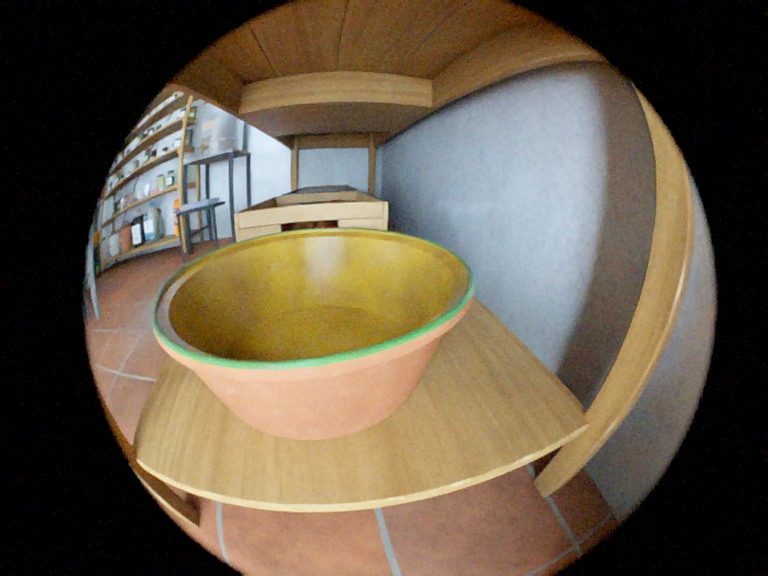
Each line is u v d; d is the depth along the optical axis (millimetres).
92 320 492
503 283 582
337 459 201
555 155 359
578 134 291
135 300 756
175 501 138
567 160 335
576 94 253
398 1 185
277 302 410
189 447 167
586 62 177
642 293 163
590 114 247
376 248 417
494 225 593
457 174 742
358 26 285
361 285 436
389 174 1646
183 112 974
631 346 176
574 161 321
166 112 946
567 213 366
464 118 637
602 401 207
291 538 213
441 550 218
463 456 208
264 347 327
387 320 412
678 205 99
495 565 177
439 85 566
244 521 213
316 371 128
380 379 180
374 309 432
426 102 631
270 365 121
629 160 211
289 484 168
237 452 184
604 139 242
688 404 116
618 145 220
